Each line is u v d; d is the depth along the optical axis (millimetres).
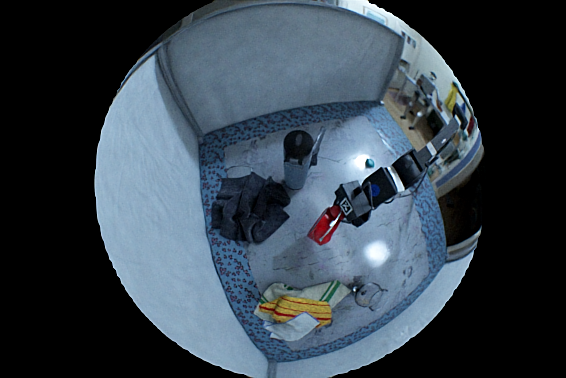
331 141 695
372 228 543
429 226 530
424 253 476
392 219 555
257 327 380
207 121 653
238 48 374
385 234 531
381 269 474
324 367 154
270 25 311
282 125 728
